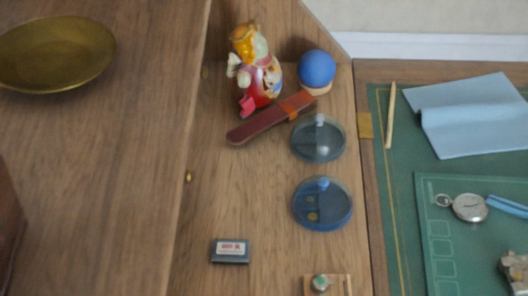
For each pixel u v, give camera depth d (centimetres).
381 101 113.6
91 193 59.7
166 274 54.2
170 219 57.7
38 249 55.5
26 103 68.1
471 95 114.5
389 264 90.6
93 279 53.4
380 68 119.9
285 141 107.1
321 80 111.6
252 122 107.6
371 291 87.7
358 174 102.0
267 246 92.7
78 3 80.7
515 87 116.2
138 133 65.0
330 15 227.3
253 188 100.2
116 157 62.8
